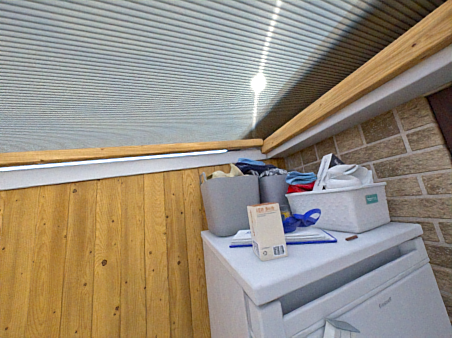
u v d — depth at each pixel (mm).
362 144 660
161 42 310
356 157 684
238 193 626
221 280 444
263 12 294
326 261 296
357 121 647
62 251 611
